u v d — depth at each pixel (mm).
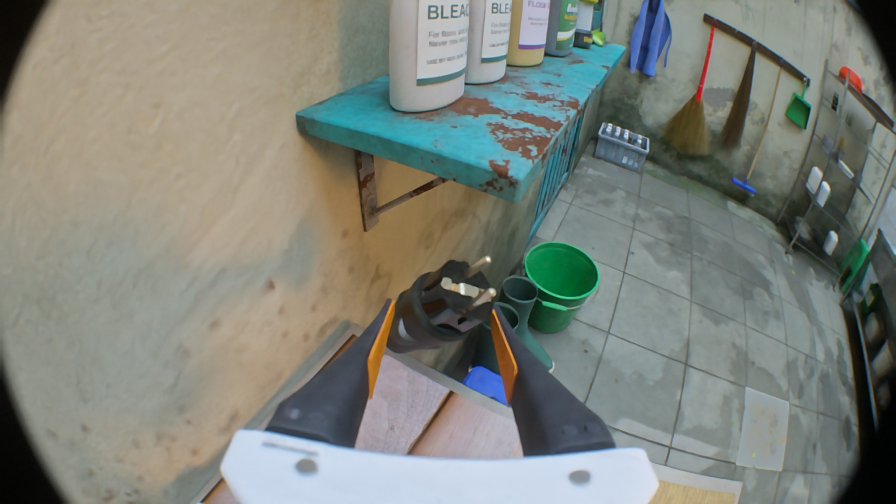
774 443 783
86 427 113
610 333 1335
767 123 1709
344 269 425
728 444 874
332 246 389
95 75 96
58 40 50
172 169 186
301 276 357
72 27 56
